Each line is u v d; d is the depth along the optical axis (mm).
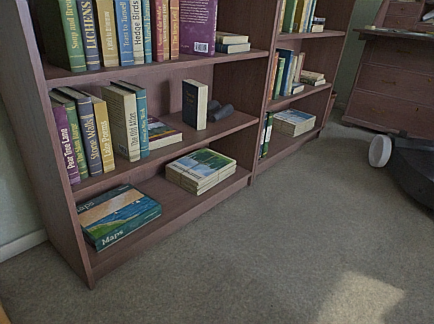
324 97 1953
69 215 751
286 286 970
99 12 650
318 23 1665
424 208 1415
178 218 1117
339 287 978
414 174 1412
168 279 966
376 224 1284
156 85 1159
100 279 947
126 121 817
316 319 871
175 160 1426
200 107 1088
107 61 710
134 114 823
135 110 821
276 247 1126
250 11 1139
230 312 876
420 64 1864
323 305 915
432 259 1117
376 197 1474
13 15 521
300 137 1868
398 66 1949
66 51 631
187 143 1023
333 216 1316
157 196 1219
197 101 1072
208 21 880
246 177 1418
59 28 615
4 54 639
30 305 851
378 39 1971
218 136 1115
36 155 762
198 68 1298
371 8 2307
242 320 855
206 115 1224
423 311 915
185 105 1148
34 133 700
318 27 1513
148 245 1073
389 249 1151
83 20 621
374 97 2119
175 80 1224
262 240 1155
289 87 1535
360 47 2461
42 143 684
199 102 1074
